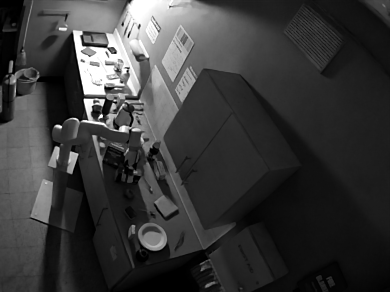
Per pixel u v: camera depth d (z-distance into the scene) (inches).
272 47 61.79
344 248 48.41
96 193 98.50
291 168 55.48
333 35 48.26
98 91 109.26
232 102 59.94
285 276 60.59
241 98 62.95
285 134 60.64
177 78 94.08
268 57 63.03
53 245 95.95
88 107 101.39
